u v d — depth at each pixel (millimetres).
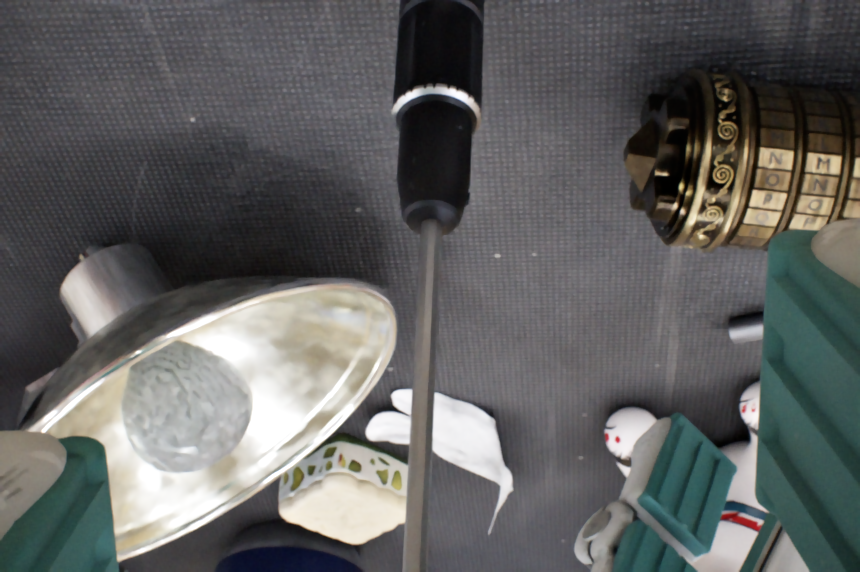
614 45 355
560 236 422
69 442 90
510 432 523
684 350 471
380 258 435
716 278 436
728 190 336
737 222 344
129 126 389
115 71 371
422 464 231
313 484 526
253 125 386
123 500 447
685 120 339
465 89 273
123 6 352
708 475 293
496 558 617
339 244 430
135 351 346
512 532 594
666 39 353
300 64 365
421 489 229
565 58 360
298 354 448
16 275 451
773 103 342
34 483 83
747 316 450
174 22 355
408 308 457
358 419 520
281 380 455
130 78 373
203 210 419
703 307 450
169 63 367
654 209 344
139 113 384
